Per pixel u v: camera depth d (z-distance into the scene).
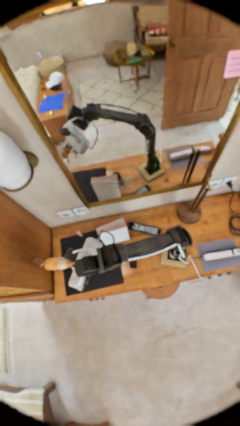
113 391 1.450
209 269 1.052
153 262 1.106
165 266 1.090
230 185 1.058
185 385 1.410
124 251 0.613
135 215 1.231
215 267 1.051
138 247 0.643
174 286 1.326
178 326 1.602
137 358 1.538
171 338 1.571
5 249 0.757
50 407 1.300
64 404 1.430
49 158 0.692
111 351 1.581
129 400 1.409
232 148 0.810
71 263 0.792
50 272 1.128
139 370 1.499
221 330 1.545
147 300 1.716
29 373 1.557
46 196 0.919
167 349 1.541
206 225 1.154
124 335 1.622
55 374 1.542
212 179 1.039
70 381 1.510
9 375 1.556
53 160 0.706
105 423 1.314
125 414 1.361
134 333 1.620
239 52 0.411
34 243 1.009
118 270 1.108
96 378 1.504
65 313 1.745
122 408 1.386
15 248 0.829
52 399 1.453
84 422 1.350
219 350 1.484
